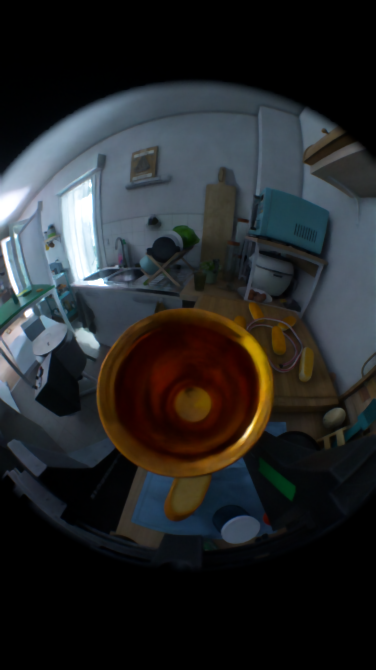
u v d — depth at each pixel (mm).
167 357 103
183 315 84
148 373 94
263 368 59
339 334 376
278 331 437
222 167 672
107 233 1224
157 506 121
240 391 75
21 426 294
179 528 80
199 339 93
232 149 543
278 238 485
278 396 291
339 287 386
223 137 464
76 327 1841
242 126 327
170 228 1123
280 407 275
